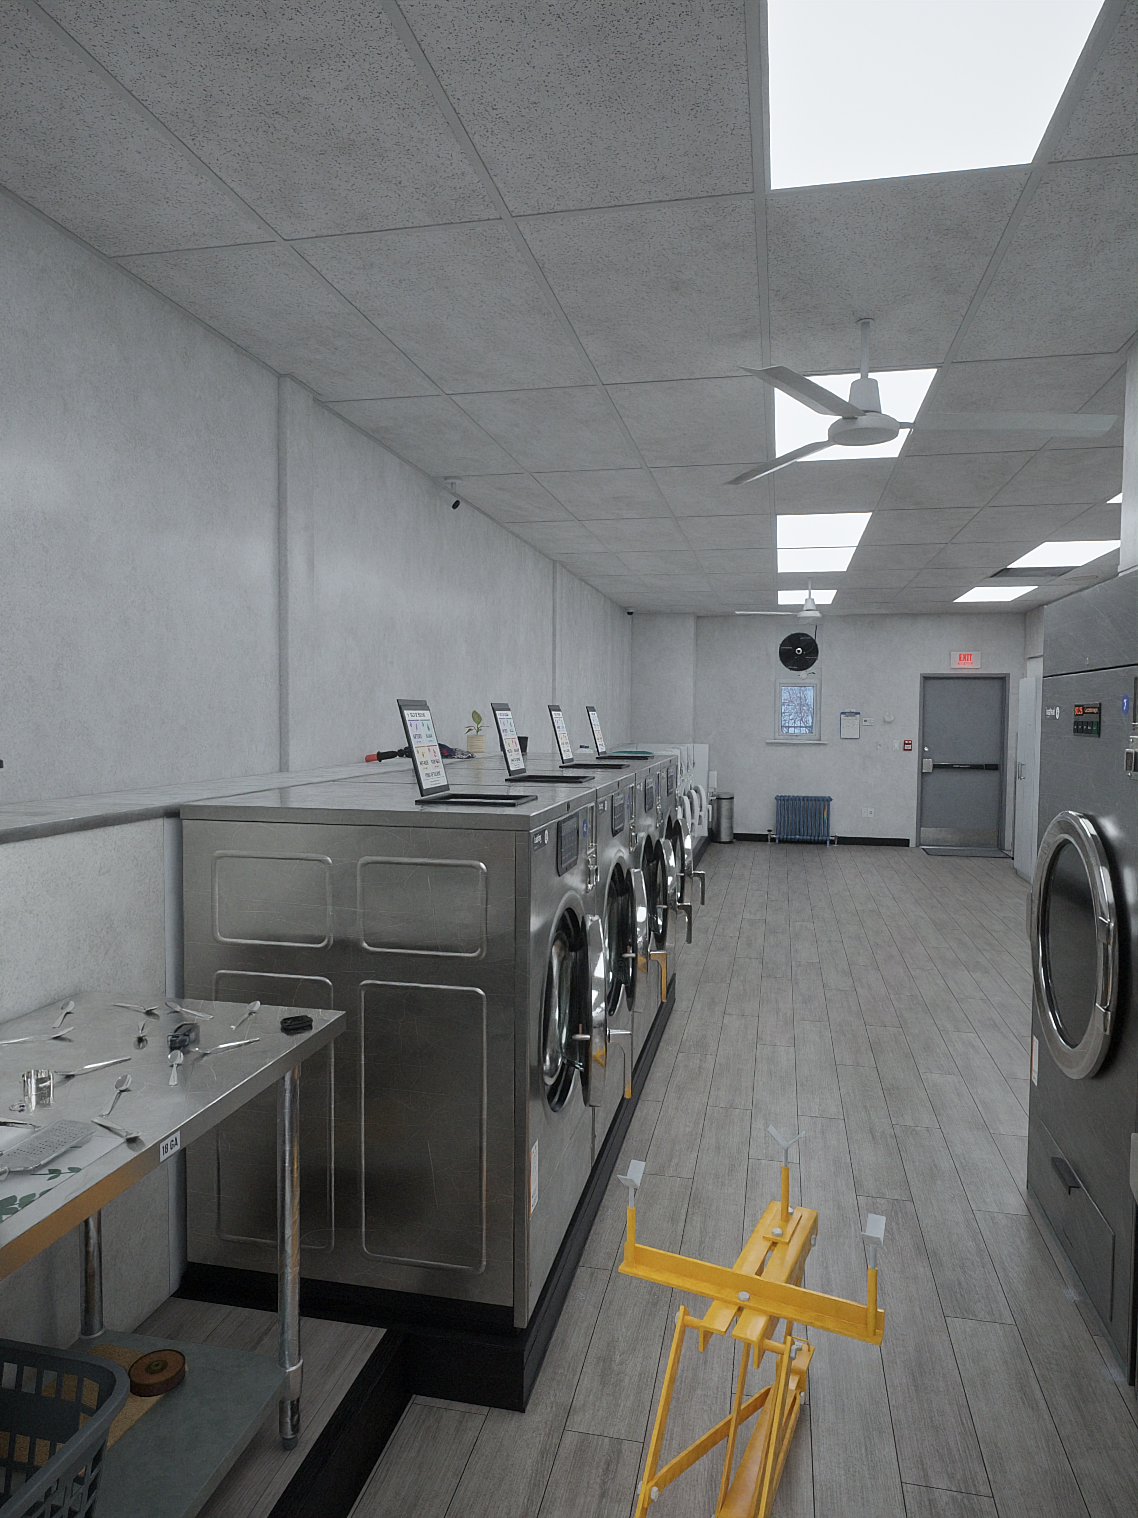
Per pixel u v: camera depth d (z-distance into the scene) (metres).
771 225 2.370
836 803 11.776
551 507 5.667
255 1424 1.741
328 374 3.450
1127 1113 2.337
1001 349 3.163
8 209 2.264
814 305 2.833
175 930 2.367
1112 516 5.793
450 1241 2.234
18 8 1.655
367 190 2.226
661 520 6.025
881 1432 2.144
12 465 2.290
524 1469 2.031
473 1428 2.146
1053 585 8.866
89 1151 1.306
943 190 2.206
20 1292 1.899
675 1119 3.784
